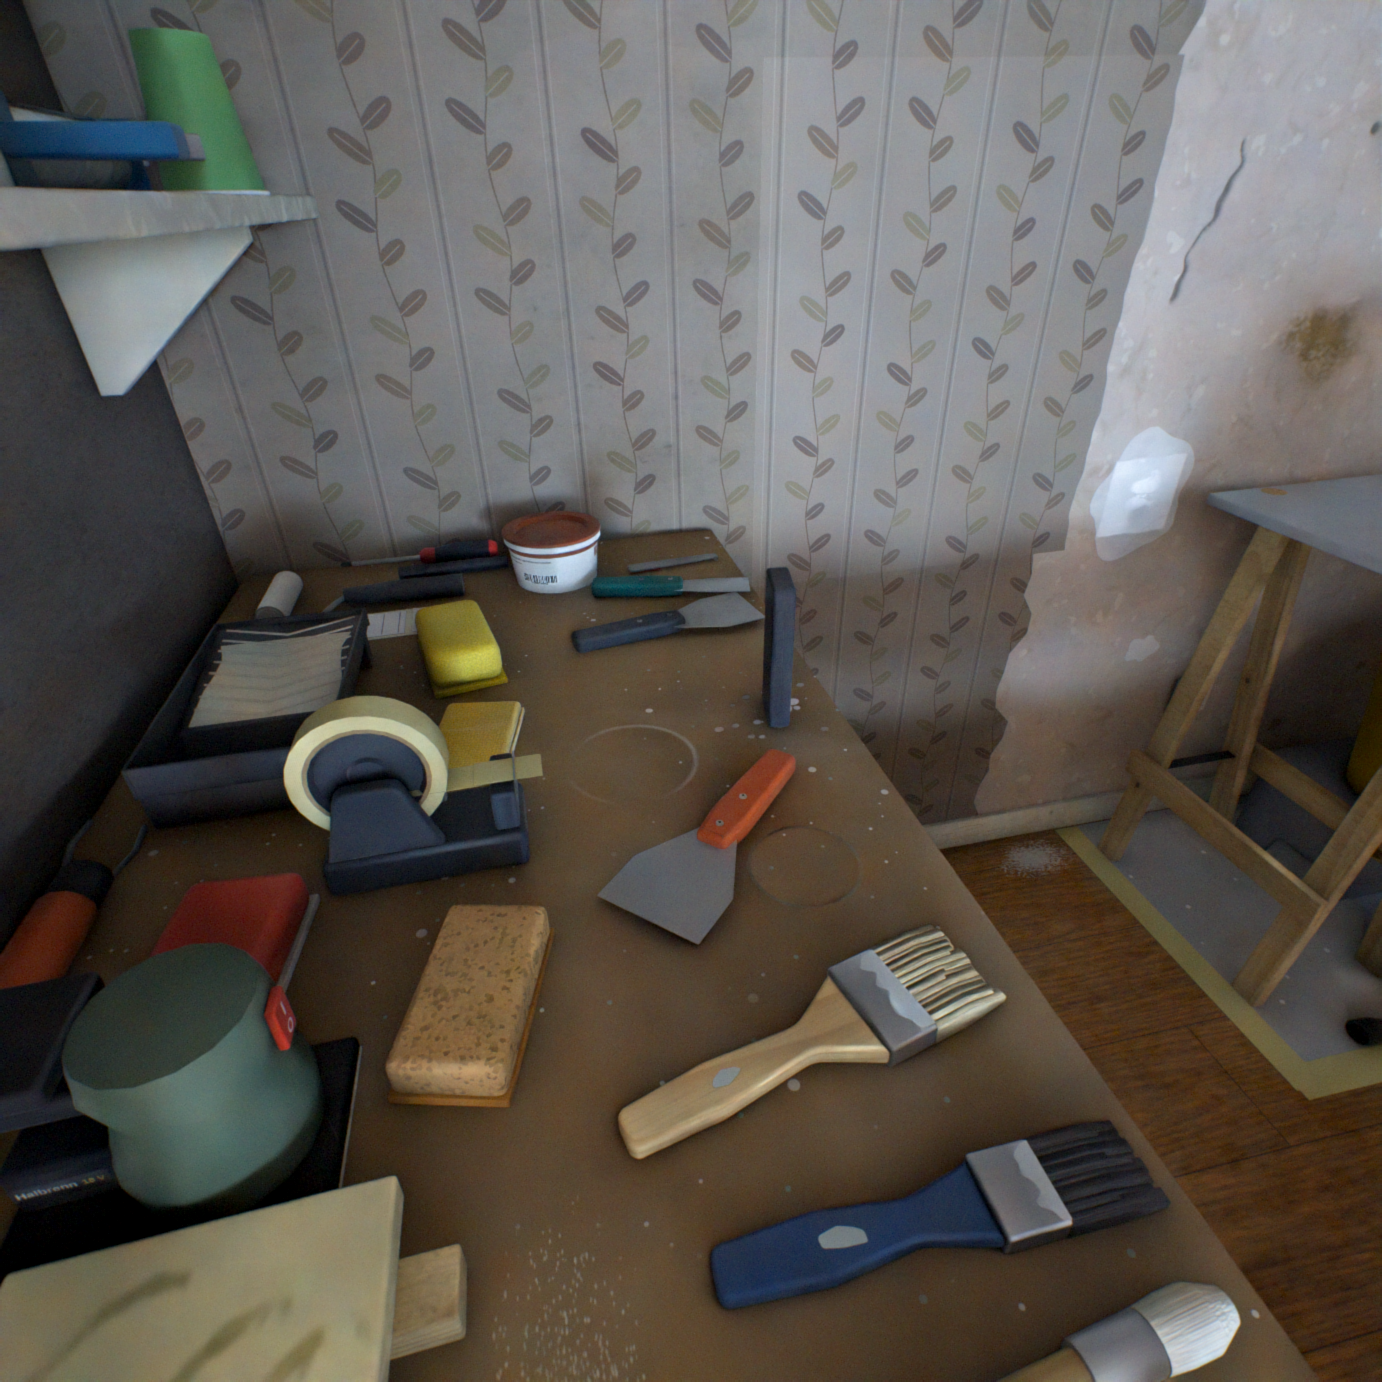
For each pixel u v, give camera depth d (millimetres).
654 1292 346
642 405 1049
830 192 971
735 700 748
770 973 484
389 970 493
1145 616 1440
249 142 828
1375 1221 1046
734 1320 338
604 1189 382
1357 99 1060
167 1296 318
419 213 890
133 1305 316
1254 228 1116
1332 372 1265
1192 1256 355
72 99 785
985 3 911
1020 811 1626
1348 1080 1204
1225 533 1383
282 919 491
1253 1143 1129
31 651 612
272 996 357
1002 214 1029
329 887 539
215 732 667
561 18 833
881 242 1013
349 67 816
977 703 1457
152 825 614
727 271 990
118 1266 328
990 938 504
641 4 842
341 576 1017
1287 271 1160
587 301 972
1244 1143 1129
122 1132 330
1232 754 1533
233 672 725
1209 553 1398
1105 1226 363
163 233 439
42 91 754
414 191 879
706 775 651
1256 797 1578
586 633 831
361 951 506
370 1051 446
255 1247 331
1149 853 1612
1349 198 1126
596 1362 327
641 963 493
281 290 898
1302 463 1343
